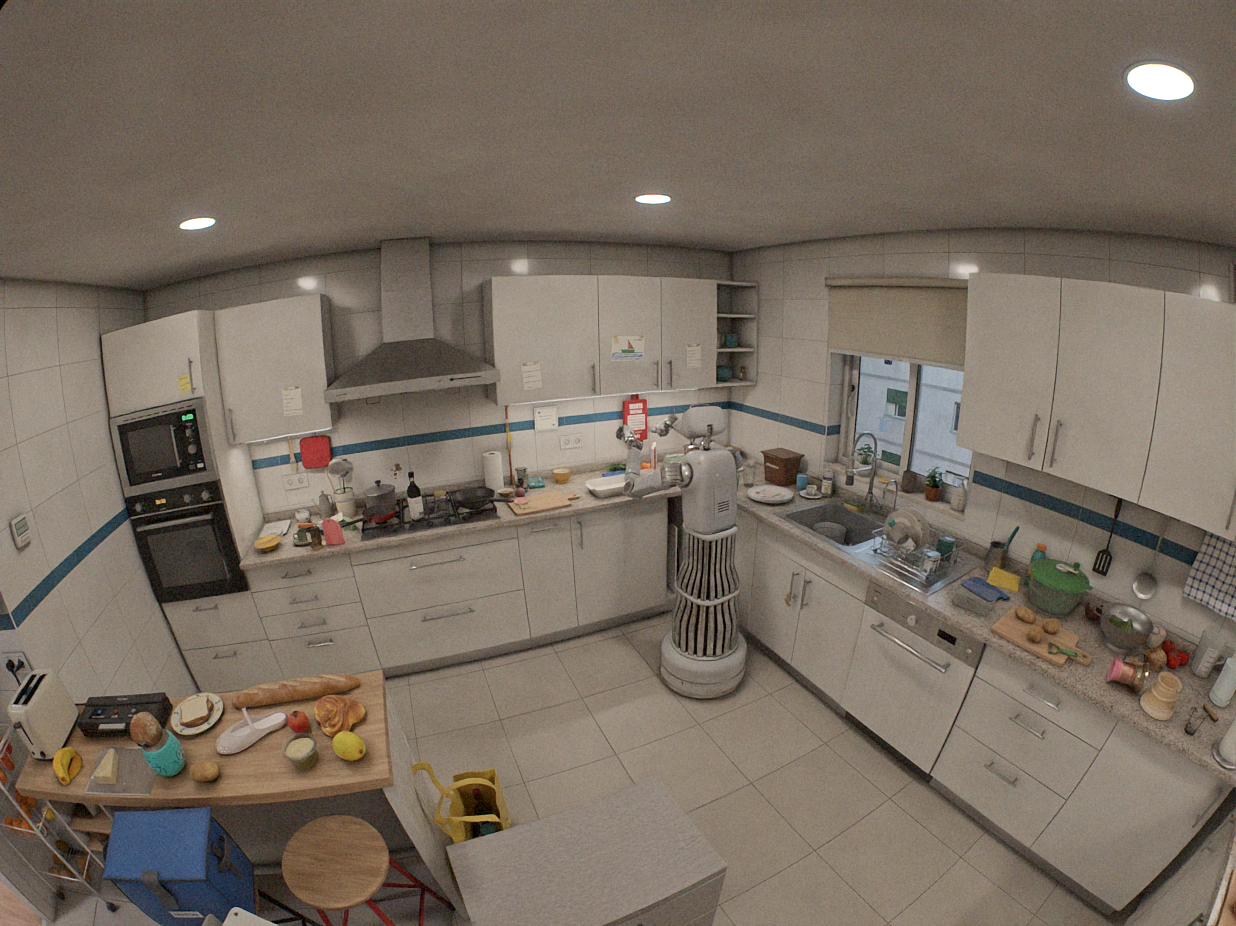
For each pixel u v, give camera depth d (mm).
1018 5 324
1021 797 1269
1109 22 249
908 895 1254
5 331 644
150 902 446
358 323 2447
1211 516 830
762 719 2320
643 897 962
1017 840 1294
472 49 614
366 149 980
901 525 2010
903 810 1657
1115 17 231
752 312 3260
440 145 1063
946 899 1186
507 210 1920
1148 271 1068
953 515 2139
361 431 2622
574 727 2297
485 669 2711
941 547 1942
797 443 3114
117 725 766
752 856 1558
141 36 224
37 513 880
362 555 2271
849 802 1755
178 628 1842
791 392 3088
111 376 1416
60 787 500
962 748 1552
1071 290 1193
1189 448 894
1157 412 989
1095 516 1461
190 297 1913
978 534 2014
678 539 3320
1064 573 1462
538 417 3077
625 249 3021
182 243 1249
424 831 1130
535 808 1804
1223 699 736
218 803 755
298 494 2530
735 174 1467
